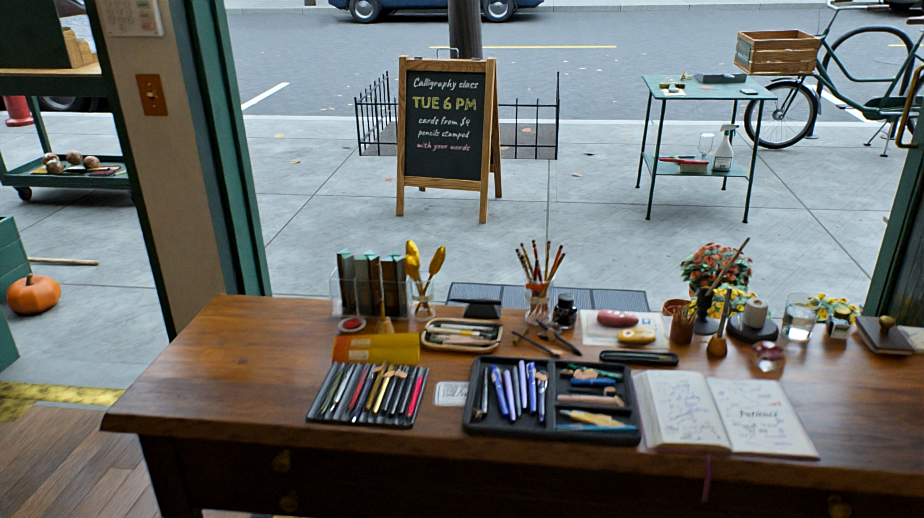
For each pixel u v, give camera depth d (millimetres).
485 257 3467
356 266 1422
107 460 2167
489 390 1219
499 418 1149
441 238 3695
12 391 2505
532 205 4117
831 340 1354
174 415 1182
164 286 2102
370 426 1144
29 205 4292
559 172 4668
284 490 1259
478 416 1148
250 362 1325
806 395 1197
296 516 1286
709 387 1215
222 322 1466
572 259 3422
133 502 2002
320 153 5201
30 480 2095
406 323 1446
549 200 4184
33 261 3495
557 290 3114
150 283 3281
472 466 1172
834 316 1350
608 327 1407
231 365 1317
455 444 1113
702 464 1063
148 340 2814
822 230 3688
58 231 3894
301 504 1270
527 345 1359
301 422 1158
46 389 2511
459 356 1328
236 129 2040
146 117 1858
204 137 1914
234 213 2073
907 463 1043
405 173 3935
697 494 1132
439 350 1349
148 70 1798
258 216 2214
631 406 1154
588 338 1376
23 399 2465
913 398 1184
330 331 1423
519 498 1190
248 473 1253
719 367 1278
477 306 1455
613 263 3371
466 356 1328
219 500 1295
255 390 1242
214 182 1981
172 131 1866
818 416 1145
